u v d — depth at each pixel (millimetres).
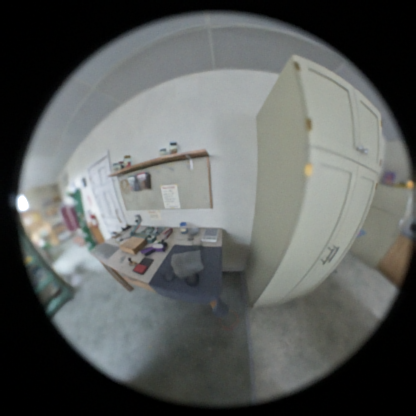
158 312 680
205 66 350
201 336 500
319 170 236
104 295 614
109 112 496
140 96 491
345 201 252
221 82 462
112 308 515
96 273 872
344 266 767
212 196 886
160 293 427
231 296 930
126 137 680
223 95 522
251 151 706
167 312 703
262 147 585
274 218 508
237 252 1141
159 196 885
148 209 957
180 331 527
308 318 445
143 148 736
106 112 469
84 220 1081
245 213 927
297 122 220
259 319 619
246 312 718
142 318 559
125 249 585
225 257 1193
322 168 231
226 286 1071
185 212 975
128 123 615
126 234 876
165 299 855
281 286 533
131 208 977
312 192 263
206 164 743
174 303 824
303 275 478
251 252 979
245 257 1171
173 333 494
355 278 491
